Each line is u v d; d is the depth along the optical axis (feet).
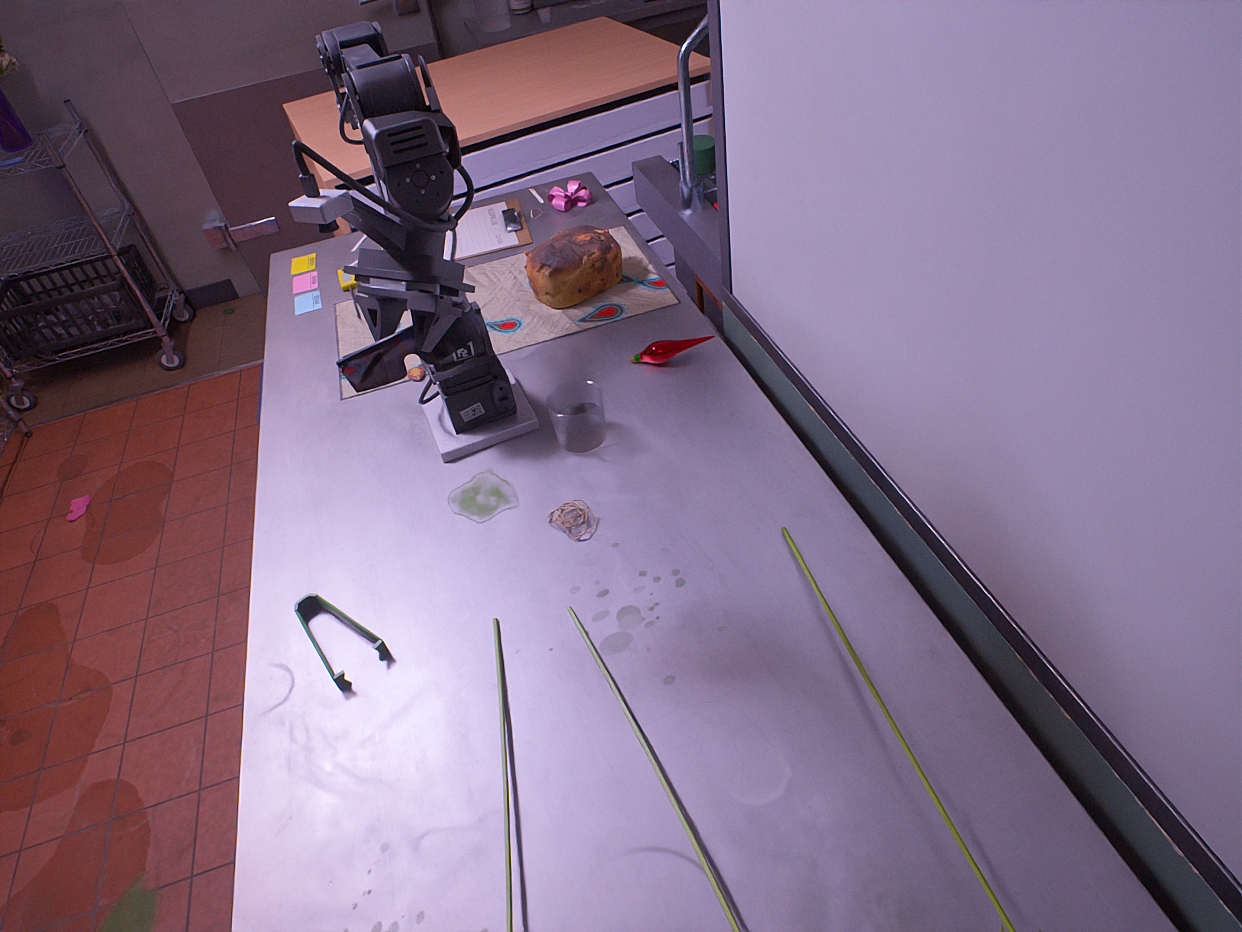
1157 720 2.118
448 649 2.957
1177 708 2.033
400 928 2.259
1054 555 2.338
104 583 7.690
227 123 10.047
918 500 3.038
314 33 9.732
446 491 3.603
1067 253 1.937
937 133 2.276
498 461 3.709
